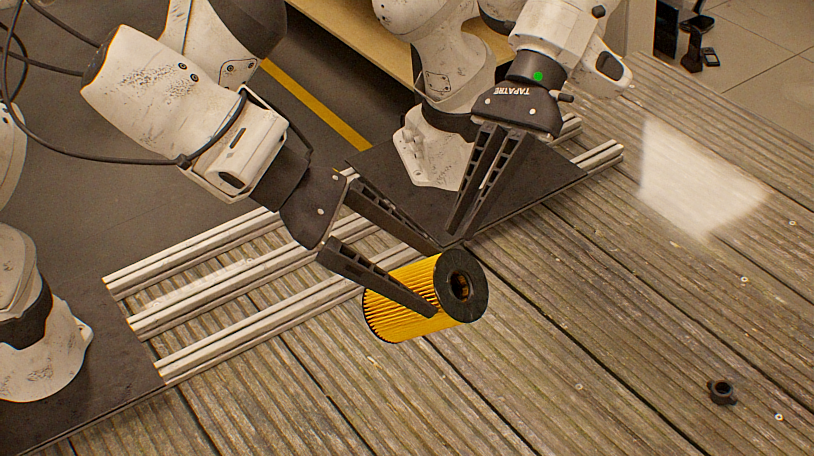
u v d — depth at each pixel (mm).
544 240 1500
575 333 1337
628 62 1914
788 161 1616
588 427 1203
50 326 1239
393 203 1546
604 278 1421
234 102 833
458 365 1306
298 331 1379
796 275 1391
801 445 1146
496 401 1250
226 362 1338
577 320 1357
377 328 941
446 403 1254
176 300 1403
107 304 1396
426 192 1559
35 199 3003
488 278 1440
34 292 1201
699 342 1303
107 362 1301
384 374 1302
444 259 890
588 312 1367
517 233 1518
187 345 1369
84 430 1250
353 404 1263
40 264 2740
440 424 1226
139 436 1238
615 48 3136
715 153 1649
